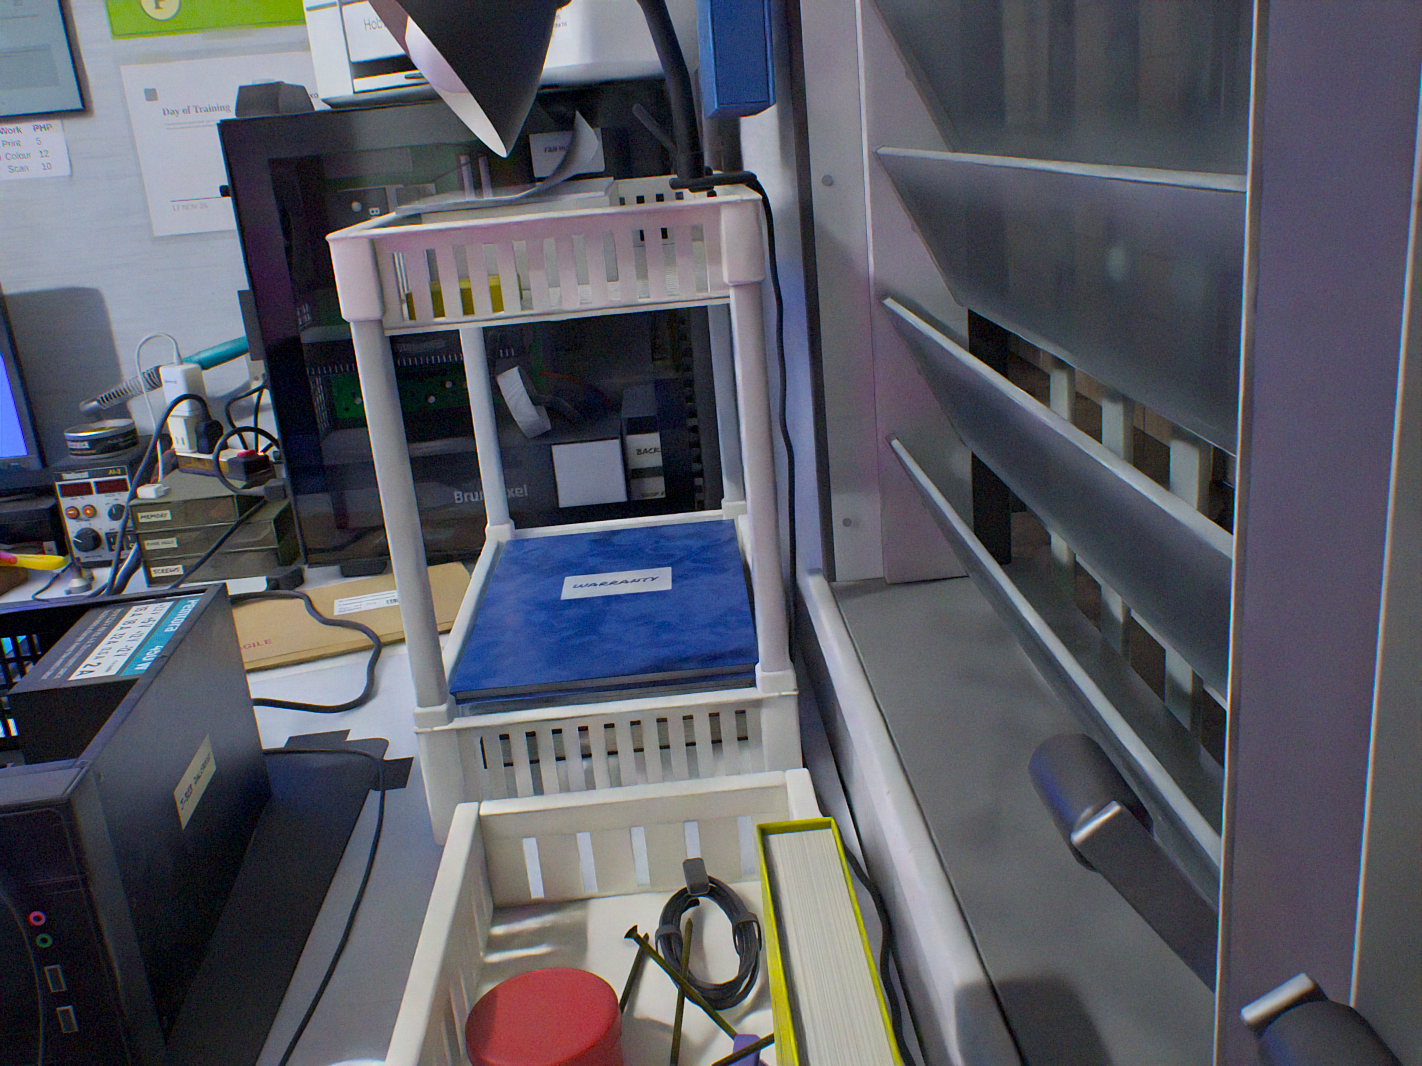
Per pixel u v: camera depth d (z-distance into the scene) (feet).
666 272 2.934
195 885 2.387
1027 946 1.508
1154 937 1.503
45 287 5.262
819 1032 1.070
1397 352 0.551
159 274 5.269
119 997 1.993
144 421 5.449
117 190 5.162
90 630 2.643
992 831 1.751
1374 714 0.592
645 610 3.128
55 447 5.464
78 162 5.122
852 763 2.671
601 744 2.679
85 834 1.929
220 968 2.353
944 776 1.905
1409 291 0.532
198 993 2.287
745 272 2.376
